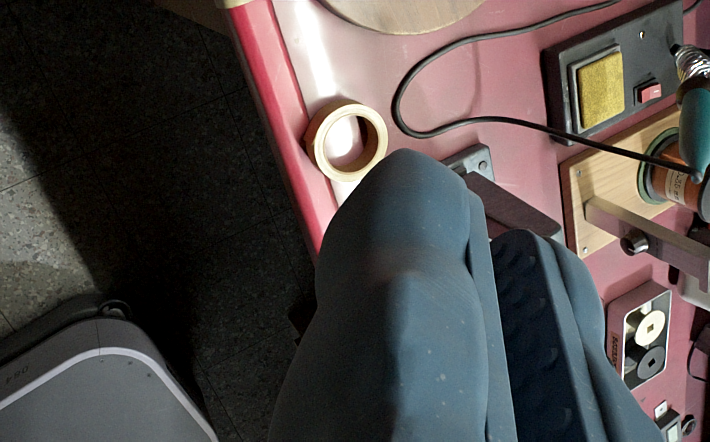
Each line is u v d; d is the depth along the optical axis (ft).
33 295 4.115
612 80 1.723
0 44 3.477
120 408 3.760
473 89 1.669
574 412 0.192
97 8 3.624
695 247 1.628
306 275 4.992
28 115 3.686
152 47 3.843
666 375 2.688
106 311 3.909
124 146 4.003
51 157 3.835
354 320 0.180
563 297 0.243
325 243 0.262
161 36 3.840
